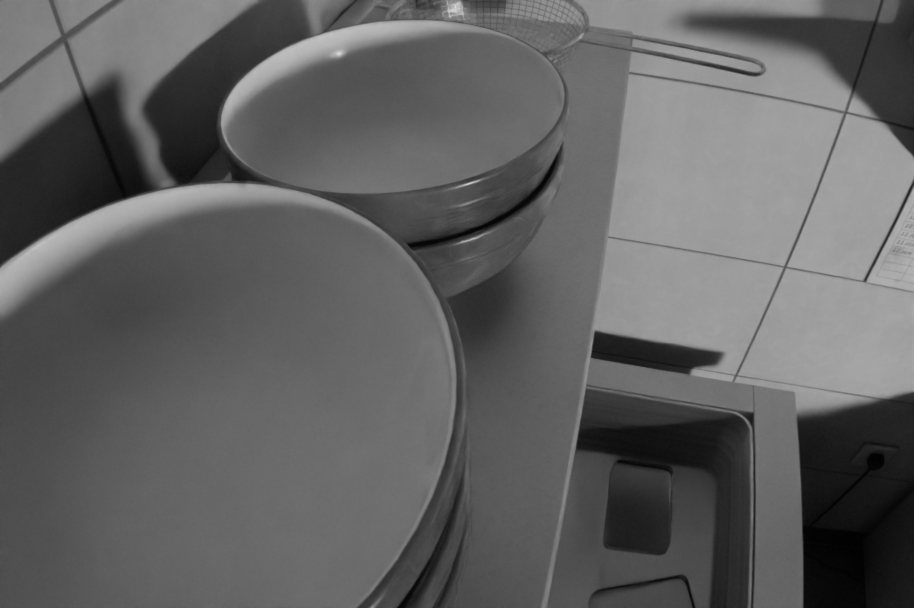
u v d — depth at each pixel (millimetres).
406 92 445
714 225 1007
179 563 204
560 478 328
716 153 913
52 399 234
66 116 313
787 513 925
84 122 328
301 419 245
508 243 342
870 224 927
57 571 193
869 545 1547
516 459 336
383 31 423
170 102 403
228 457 233
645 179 977
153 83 381
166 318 263
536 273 427
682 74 839
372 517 213
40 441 224
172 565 203
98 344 250
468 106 438
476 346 387
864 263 982
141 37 358
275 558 207
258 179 302
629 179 984
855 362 1147
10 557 189
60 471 221
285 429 242
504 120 423
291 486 226
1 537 192
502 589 289
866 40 730
